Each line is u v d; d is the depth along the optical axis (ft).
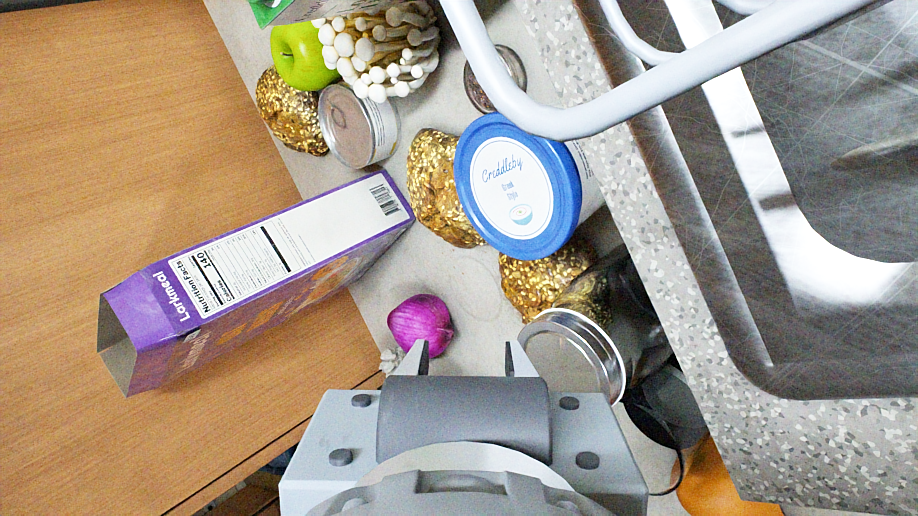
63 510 2.067
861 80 0.622
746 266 0.767
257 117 2.765
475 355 2.239
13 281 2.109
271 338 2.607
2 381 2.038
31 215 2.178
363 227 2.011
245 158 2.694
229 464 2.408
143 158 2.441
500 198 1.306
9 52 2.237
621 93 0.347
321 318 2.760
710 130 0.728
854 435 0.767
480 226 1.382
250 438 2.475
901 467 0.743
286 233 1.866
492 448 0.468
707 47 0.306
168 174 2.486
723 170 0.737
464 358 2.295
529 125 0.400
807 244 0.718
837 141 0.660
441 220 1.873
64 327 2.171
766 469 0.879
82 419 2.149
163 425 2.297
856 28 0.608
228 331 1.911
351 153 2.059
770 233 0.729
